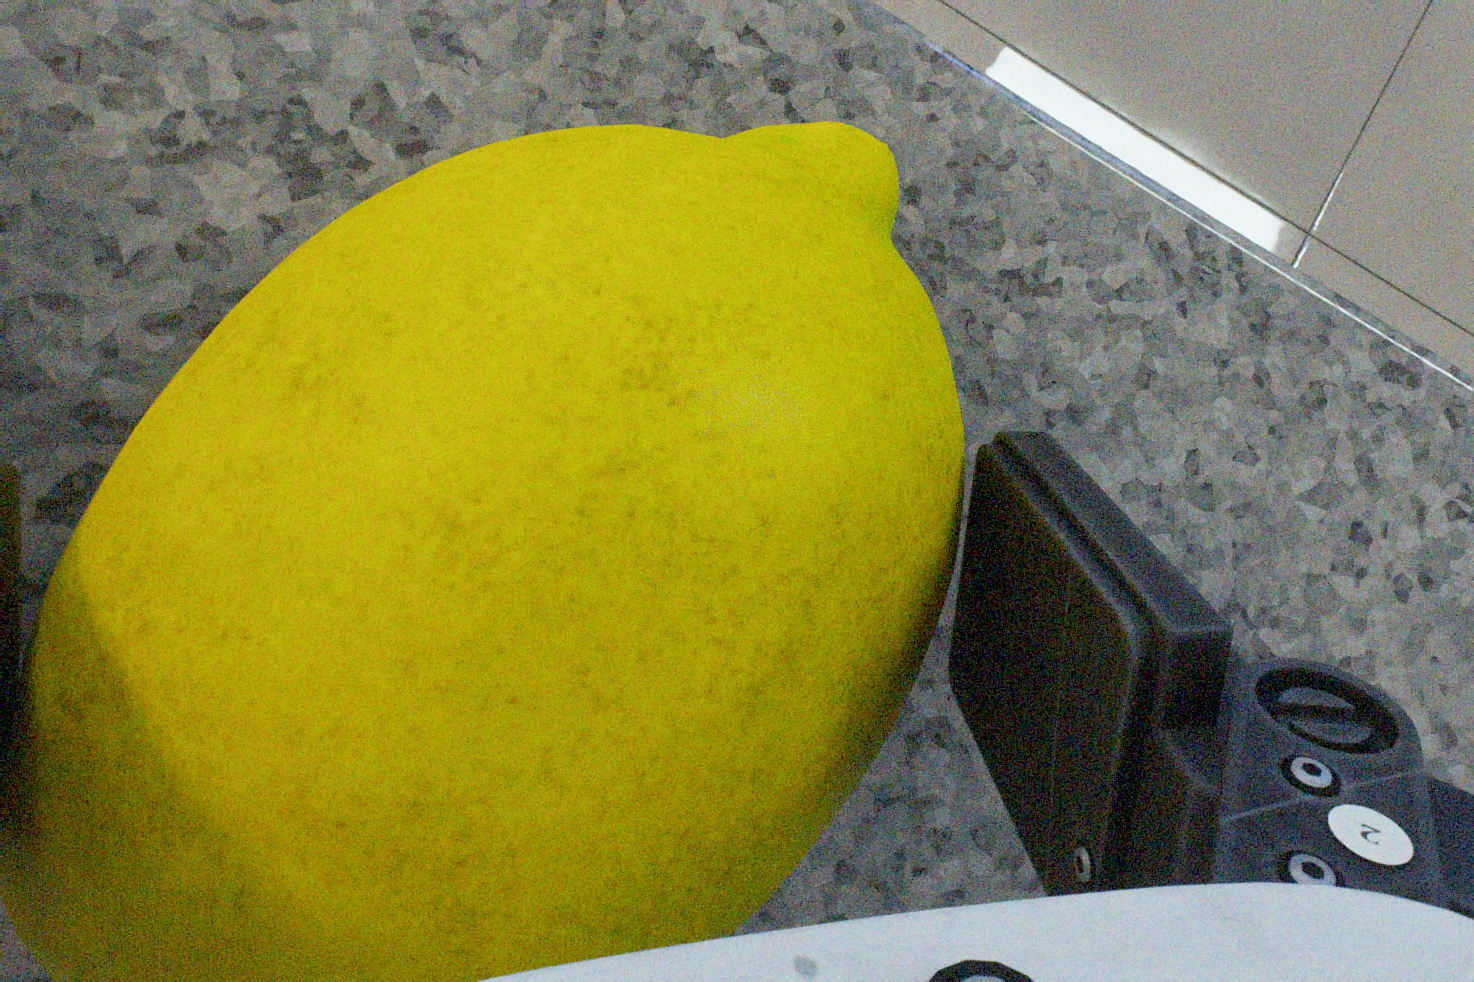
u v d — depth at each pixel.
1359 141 1.213
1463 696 0.178
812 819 0.102
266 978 0.084
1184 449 0.171
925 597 0.107
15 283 0.140
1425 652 0.177
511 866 0.083
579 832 0.085
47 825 0.089
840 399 0.096
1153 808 0.085
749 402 0.091
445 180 0.101
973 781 0.160
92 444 0.140
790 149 0.119
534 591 0.082
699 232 0.097
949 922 0.050
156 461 0.090
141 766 0.084
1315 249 1.190
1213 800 0.079
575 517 0.084
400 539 0.082
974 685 0.117
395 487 0.083
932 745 0.159
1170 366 0.172
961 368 0.165
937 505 0.107
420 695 0.081
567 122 0.156
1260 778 0.072
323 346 0.090
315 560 0.082
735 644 0.088
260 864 0.081
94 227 0.142
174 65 0.146
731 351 0.092
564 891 0.085
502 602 0.082
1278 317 0.177
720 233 0.098
